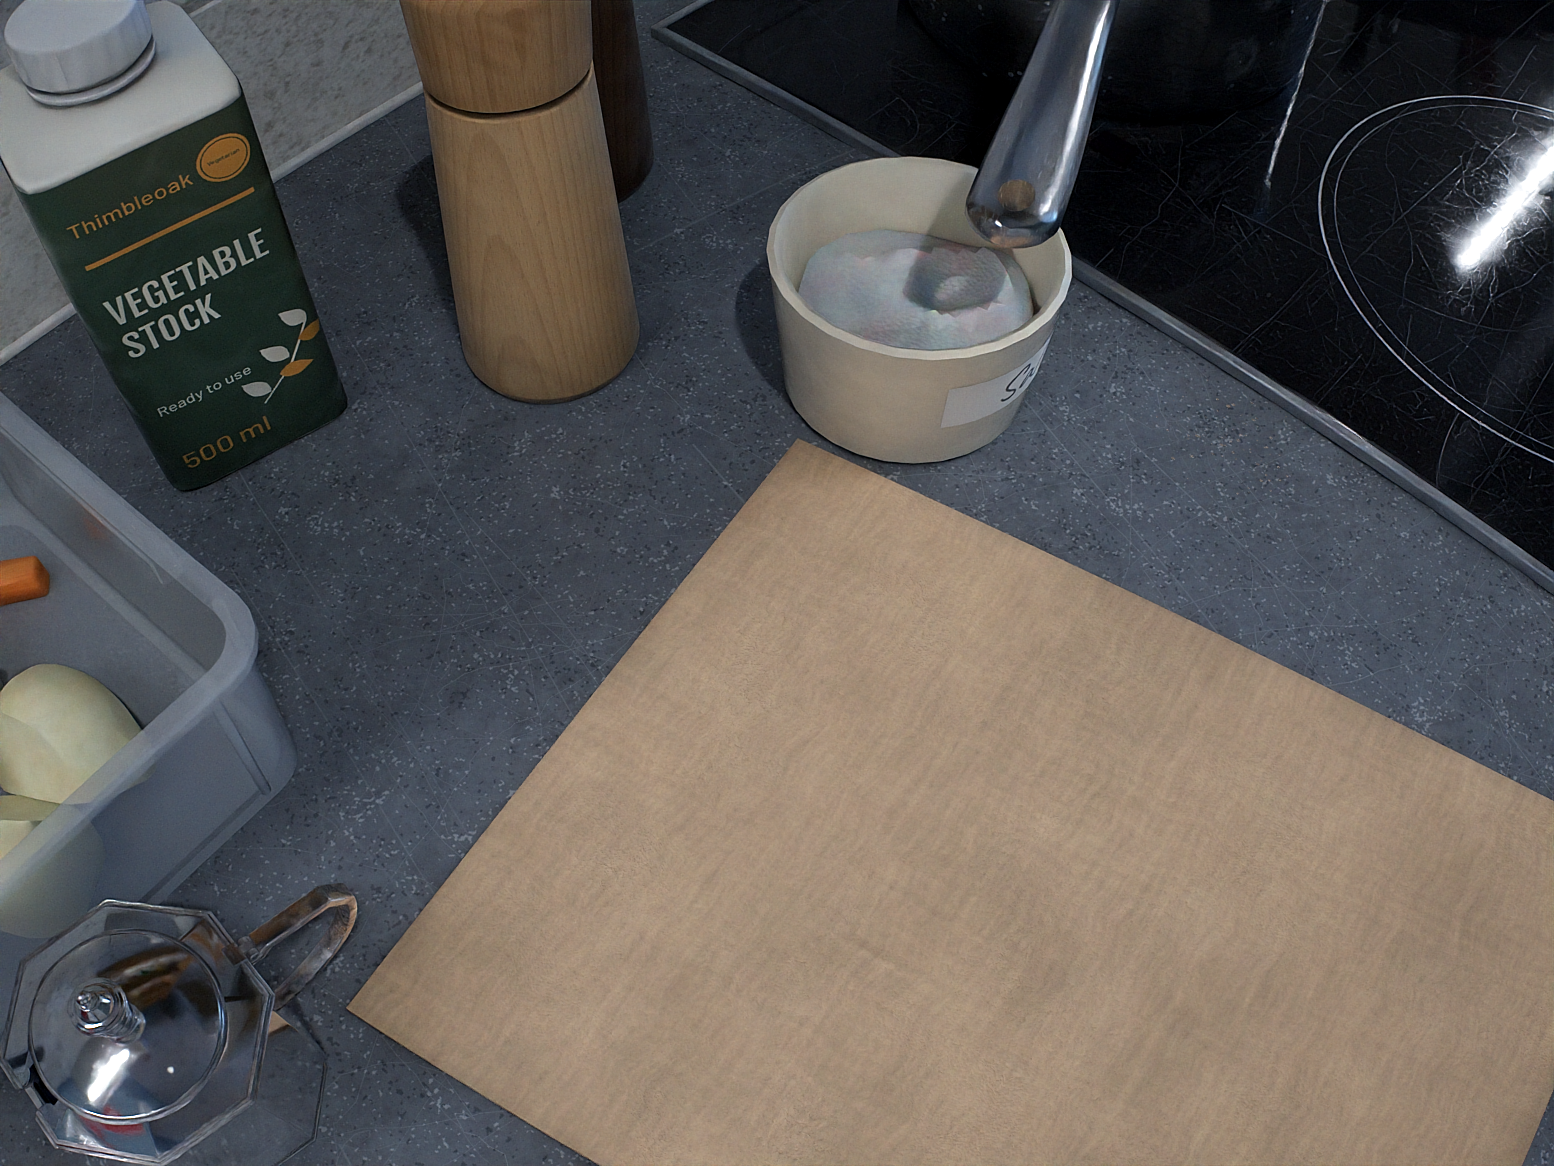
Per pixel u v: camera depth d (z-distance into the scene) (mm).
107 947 299
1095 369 478
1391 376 471
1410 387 469
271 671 419
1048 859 384
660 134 539
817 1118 348
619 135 491
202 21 457
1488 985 362
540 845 387
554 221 404
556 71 363
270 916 379
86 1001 272
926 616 424
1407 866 381
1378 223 511
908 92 544
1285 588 434
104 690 385
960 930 374
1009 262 446
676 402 470
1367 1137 342
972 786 395
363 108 541
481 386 474
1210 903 377
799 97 542
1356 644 423
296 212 519
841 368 419
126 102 342
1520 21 590
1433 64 567
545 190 394
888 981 367
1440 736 407
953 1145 344
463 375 477
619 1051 357
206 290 392
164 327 392
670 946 372
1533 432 460
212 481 452
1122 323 489
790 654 417
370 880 385
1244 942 371
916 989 366
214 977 299
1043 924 374
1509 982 362
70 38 323
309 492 452
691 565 438
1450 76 563
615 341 459
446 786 400
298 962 373
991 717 406
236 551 441
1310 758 399
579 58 367
